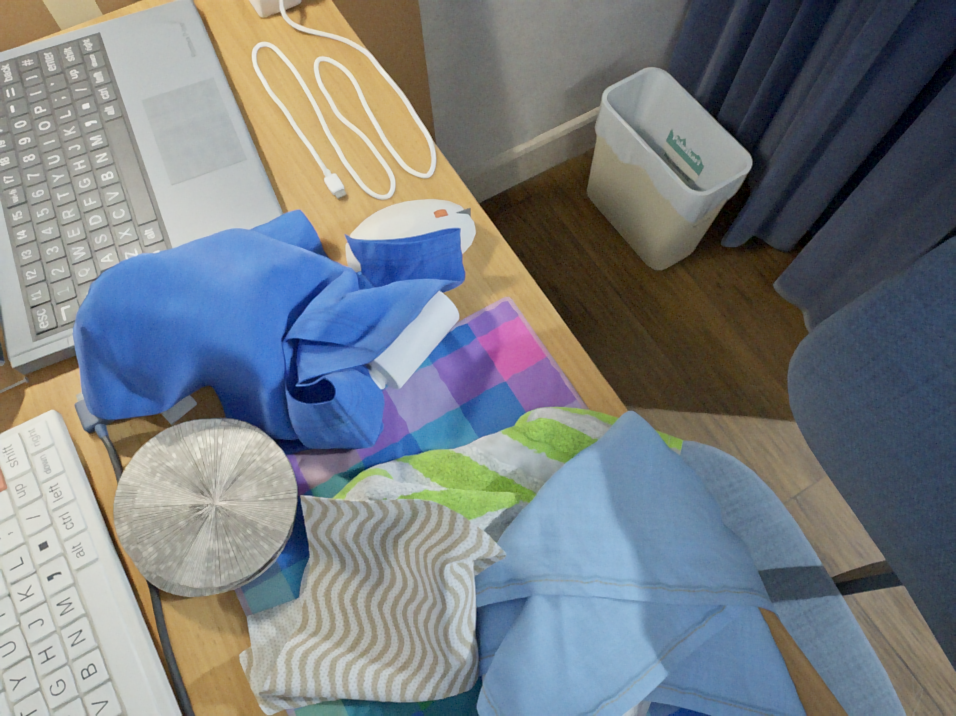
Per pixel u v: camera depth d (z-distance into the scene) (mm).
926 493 508
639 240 1347
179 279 410
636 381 1277
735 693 386
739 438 1234
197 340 412
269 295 445
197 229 512
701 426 1242
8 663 378
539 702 361
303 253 479
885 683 655
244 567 405
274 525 415
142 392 439
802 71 1204
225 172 533
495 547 373
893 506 543
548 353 487
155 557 408
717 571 413
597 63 1285
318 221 533
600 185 1368
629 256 1387
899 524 544
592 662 367
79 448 459
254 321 423
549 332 496
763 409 1256
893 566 572
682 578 405
